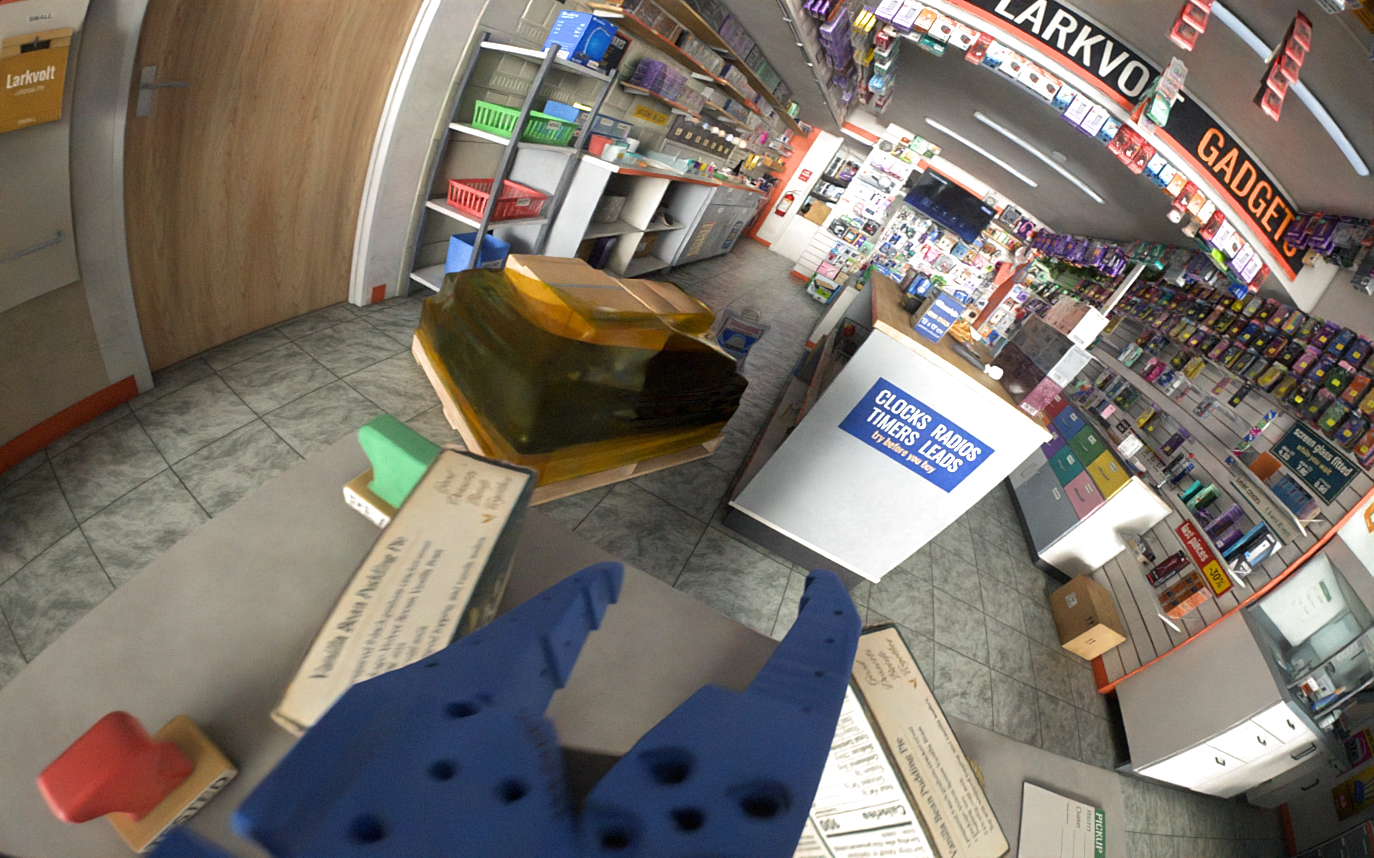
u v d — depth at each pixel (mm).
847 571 1577
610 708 180
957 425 1169
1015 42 1319
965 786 110
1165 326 2401
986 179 4350
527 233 2102
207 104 603
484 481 144
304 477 193
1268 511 1267
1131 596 1898
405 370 1549
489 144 1695
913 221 5495
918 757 117
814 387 1598
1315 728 694
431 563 113
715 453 1957
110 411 777
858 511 1411
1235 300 1784
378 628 92
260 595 142
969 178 4644
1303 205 974
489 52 1261
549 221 1960
